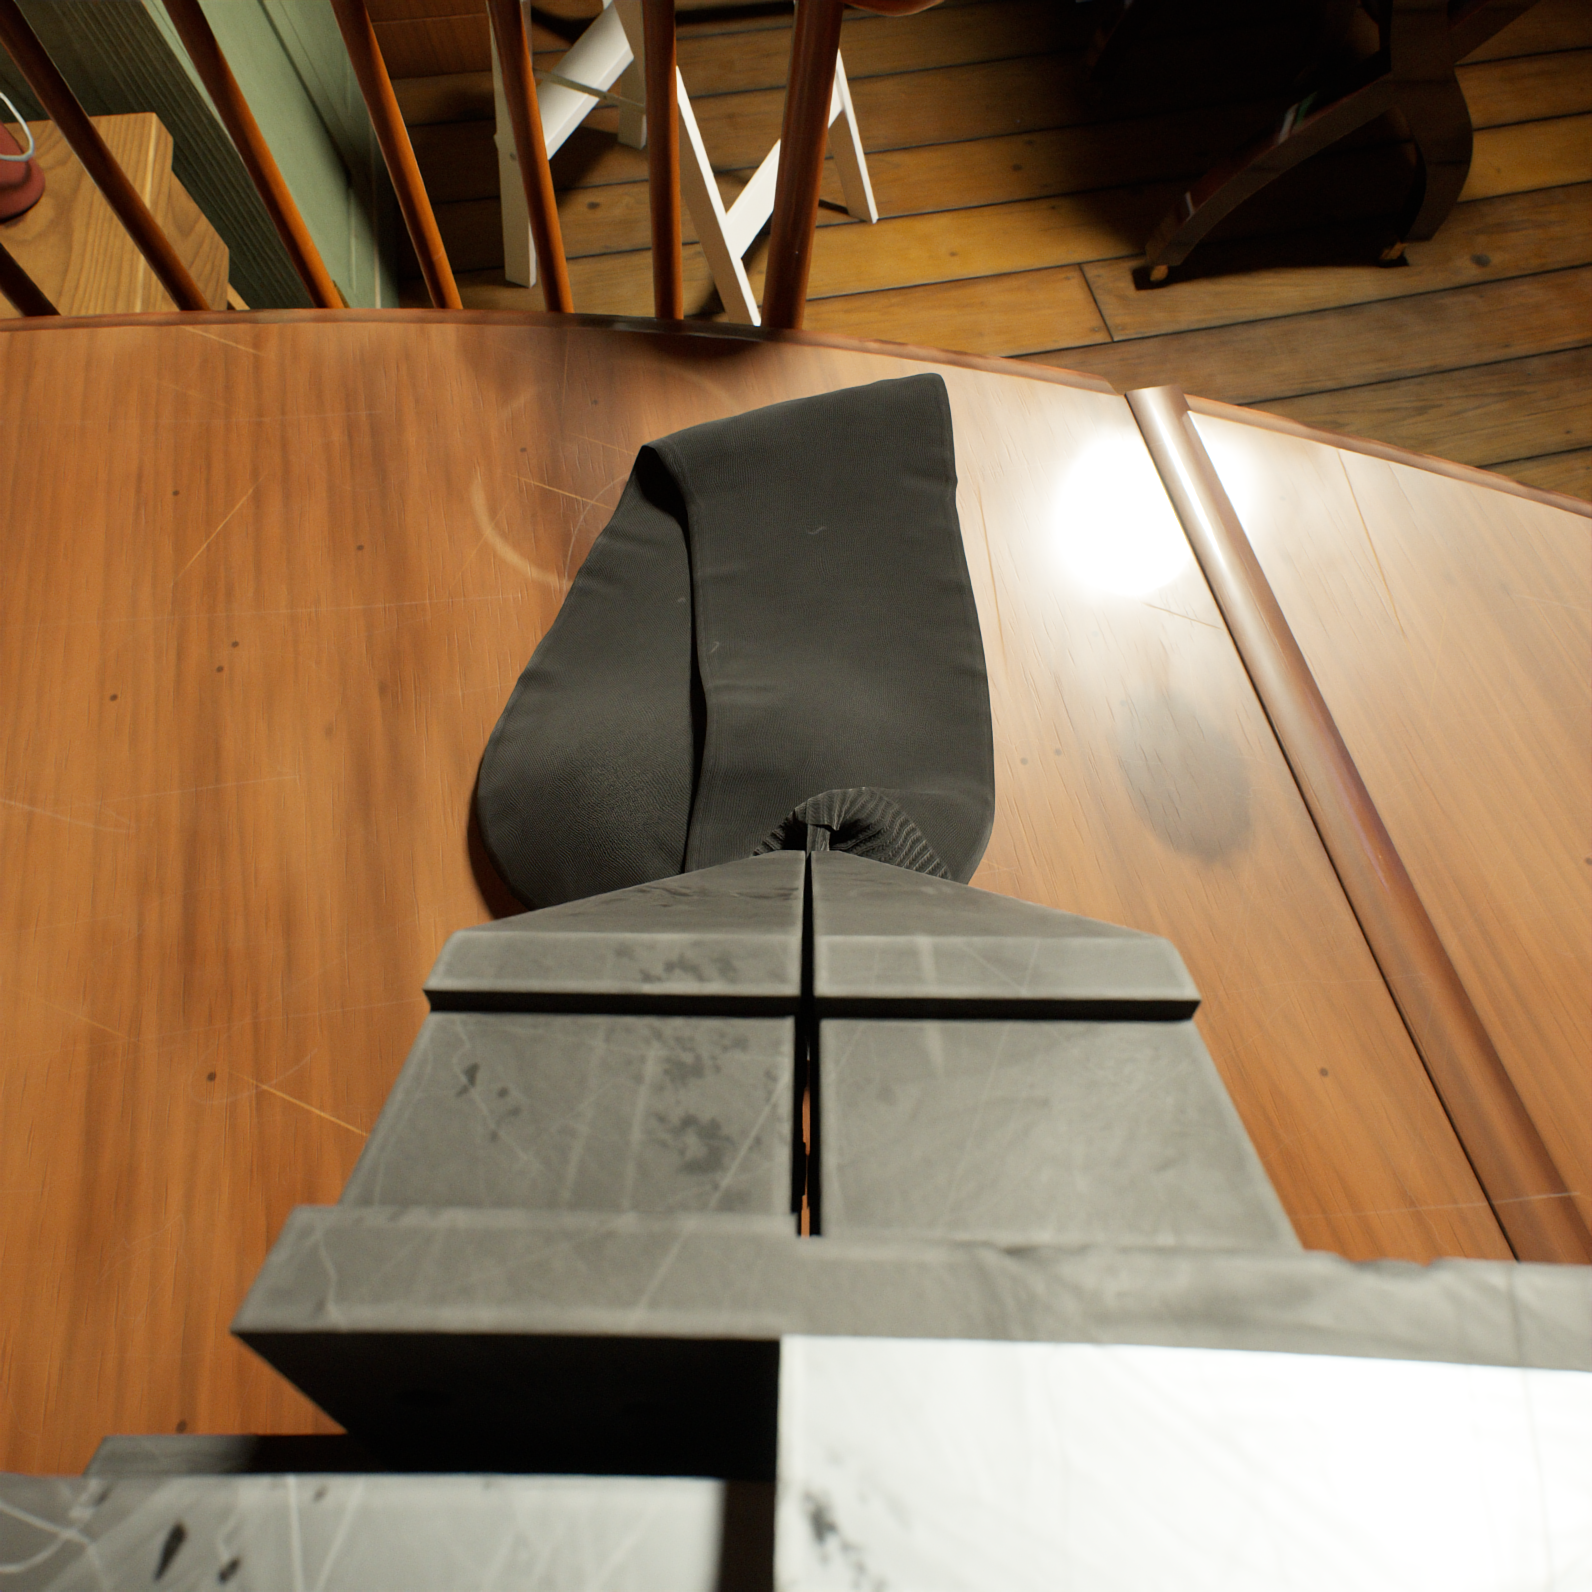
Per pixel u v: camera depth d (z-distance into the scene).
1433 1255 0.156
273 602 0.205
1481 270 1.278
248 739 0.192
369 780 0.188
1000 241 1.299
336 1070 0.166
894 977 0.051
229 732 0.192
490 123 1.388
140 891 0.179
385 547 0.211
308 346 0.236
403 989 0.171
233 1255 0.154
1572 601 0.208
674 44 0.249
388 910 0.177
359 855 0.182
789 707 0.170
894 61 1.460
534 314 0.248
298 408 0.227
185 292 0.323
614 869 0.160
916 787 0.179
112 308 0.653
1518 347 1.221
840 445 0.212
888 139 1.385
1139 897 0.180
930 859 0.157
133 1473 0.051
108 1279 0.153
